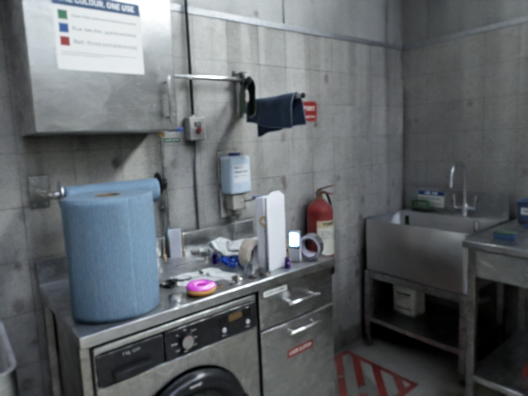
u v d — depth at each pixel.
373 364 2.629
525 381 2.039
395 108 3.068
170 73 1.607
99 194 1.337
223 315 1.465
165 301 1.385
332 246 2.441
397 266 2.637
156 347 1.309
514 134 2.542
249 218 2.272
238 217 2.224
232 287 1.488
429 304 3.009
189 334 1.362
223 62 2.101
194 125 1.950
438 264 2.412
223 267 1.732
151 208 1.325
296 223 2.501
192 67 1.993
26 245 1.594
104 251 1.202
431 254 2.440
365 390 2.367
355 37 2.725
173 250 1.901
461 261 2.300
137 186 1.615
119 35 1.474
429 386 2.375
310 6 2.457
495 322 2.678
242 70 2.178
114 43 1.465
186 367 1.387
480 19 2.626
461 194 2.789
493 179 2.667
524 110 2.485
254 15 2.204
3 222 1.541
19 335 1.599
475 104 2.706
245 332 1.538
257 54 2.233
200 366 1.432
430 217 2.881
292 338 1.695
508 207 2.564
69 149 1.669
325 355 1.832
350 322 2.896
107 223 1.197
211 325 1.435
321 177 2.613
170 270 1.725
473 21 2.661
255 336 1.570
